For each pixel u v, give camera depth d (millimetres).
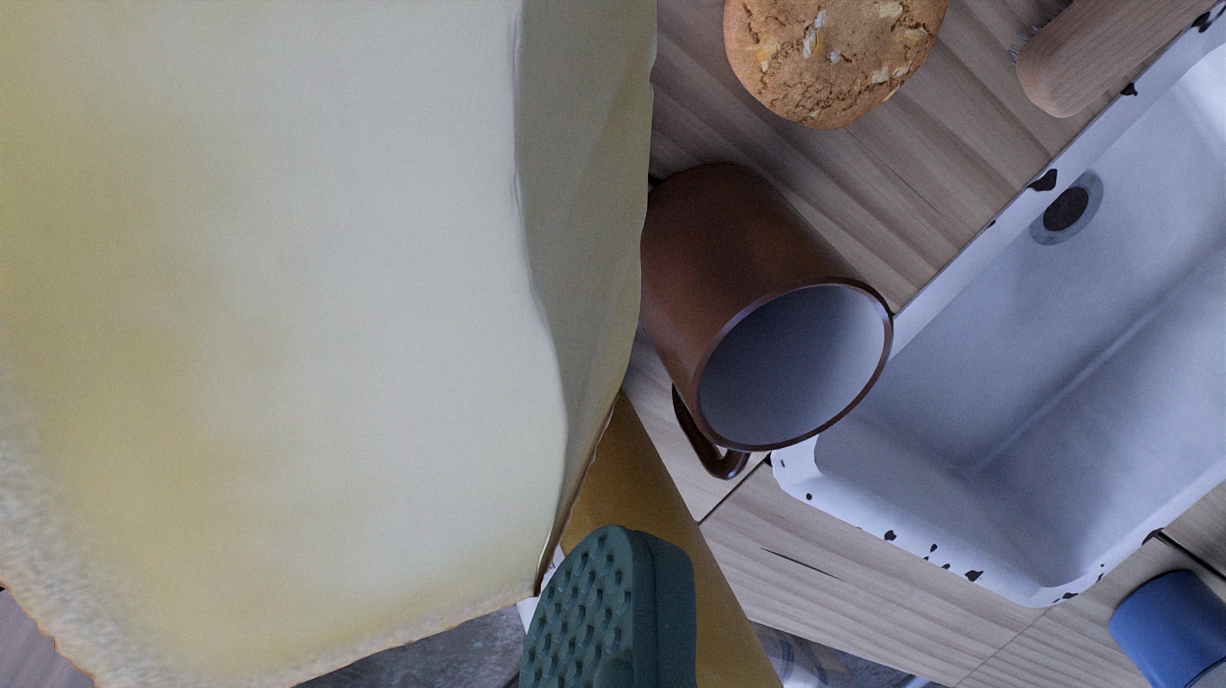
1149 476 743
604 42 111
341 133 84
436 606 142
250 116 80
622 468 409
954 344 734
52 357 87
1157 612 777
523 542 140
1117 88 465
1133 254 736
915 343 719
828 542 620
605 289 134
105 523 104
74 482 98
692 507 555
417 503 123
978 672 802
